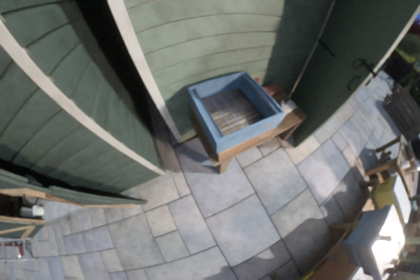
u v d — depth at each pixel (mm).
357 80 491
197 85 815
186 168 1304
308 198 1116
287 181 1217
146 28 412
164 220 1061
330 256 589
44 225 746
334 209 1019
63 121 301
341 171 1217
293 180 1218
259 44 756
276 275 735
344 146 1376
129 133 754
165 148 1407
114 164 705
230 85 946
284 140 1434
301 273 740
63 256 625
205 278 796
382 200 638
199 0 392
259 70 998
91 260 725
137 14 337
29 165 260
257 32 661
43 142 276
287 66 1093
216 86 896
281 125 1033
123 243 906
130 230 984
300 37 791
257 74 1035
